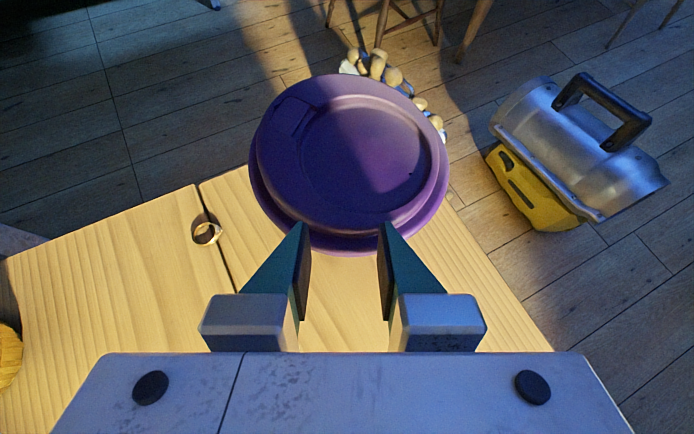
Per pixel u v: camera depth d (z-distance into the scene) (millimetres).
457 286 213
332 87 141
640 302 991
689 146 1251
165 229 222
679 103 1344
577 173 825
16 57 1314
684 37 1521
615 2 1614
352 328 199
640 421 858
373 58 749
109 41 1371
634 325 961
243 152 1164
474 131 1242
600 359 918
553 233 1076
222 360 61
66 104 1224
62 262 210
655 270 1035
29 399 178
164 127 1197
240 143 1180
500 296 211
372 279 213
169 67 1322
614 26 1536
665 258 1054
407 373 59
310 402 55
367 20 1488
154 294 204
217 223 225
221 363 60
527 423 52
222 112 1236
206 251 216
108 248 215
